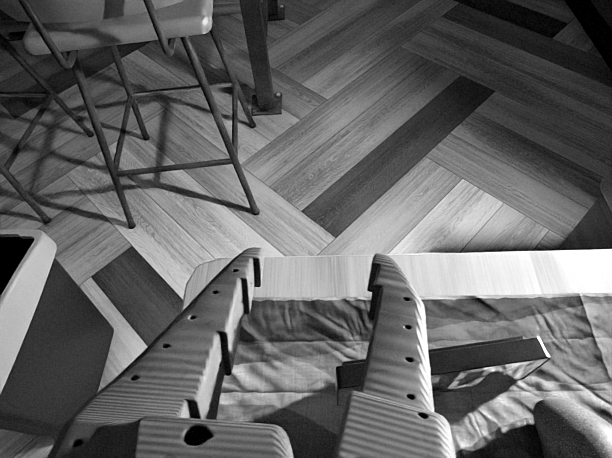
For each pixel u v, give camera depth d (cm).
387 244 132.3
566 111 158.7
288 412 36.4
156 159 159.3
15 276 79.9
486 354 32.2
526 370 34.1
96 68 194.2
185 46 98.9
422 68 178.0
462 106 163.8
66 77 192.1
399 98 168.7
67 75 192.9
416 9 202.7
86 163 160.8
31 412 86.0
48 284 90.6
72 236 142.3
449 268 42.9
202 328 10.1
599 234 96.5
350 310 41.1
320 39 194.3
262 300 42.3
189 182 151.9
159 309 125.4
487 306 40.3
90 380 108.8
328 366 38.2
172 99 178.0
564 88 165.7
